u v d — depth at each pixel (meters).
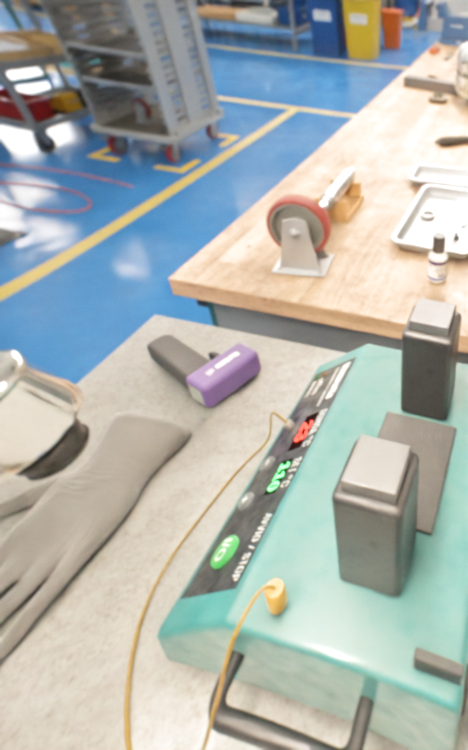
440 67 2.317
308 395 0.643
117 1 3.577
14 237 2.736
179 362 0.734
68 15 3.286
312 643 0.391
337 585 0.422
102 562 0.554
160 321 0.859
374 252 1.055
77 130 3.992
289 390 0.741
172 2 3.316
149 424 0.646
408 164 1.434
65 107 3.772
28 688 0.489
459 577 0.429
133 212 3.015
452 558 0.441
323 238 0.952
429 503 0.475
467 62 1.713
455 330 0.502
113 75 3.524
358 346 0.978
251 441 0.670
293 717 0.458
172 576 0.541
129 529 0.579
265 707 0.463
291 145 3.954
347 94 5.078
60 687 0.485
